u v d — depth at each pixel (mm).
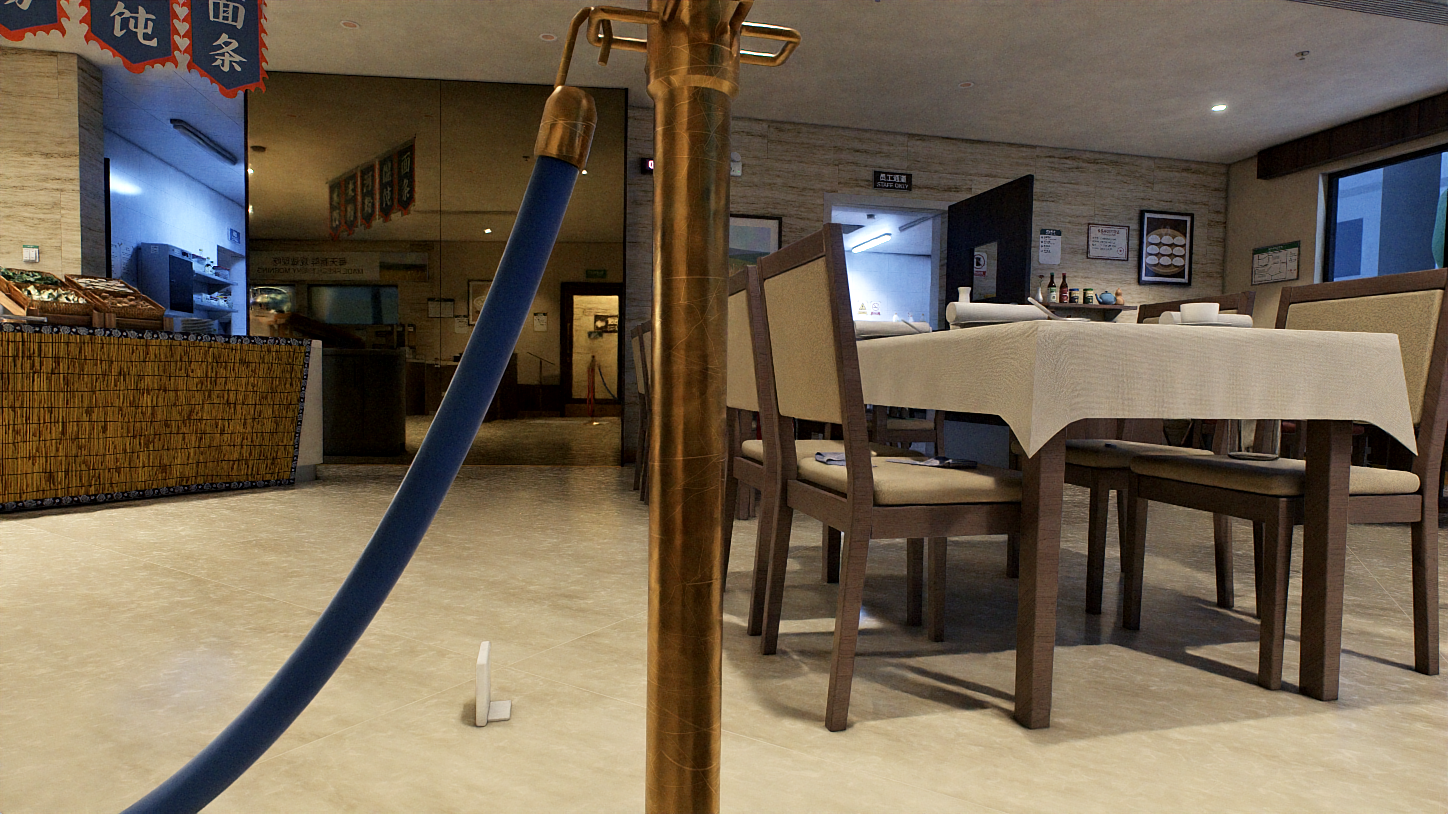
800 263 1542
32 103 5063
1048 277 6816
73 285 4073
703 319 496
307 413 4613
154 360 3924
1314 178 6385
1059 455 1437
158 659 1733
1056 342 1370
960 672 1735
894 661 1797
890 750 1360
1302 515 1666
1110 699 1599
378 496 4114
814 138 6273
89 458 3690
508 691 1588
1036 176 6743
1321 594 1604
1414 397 1778
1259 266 6867
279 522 3350
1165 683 1690
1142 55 4863
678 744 506
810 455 1977
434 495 478
